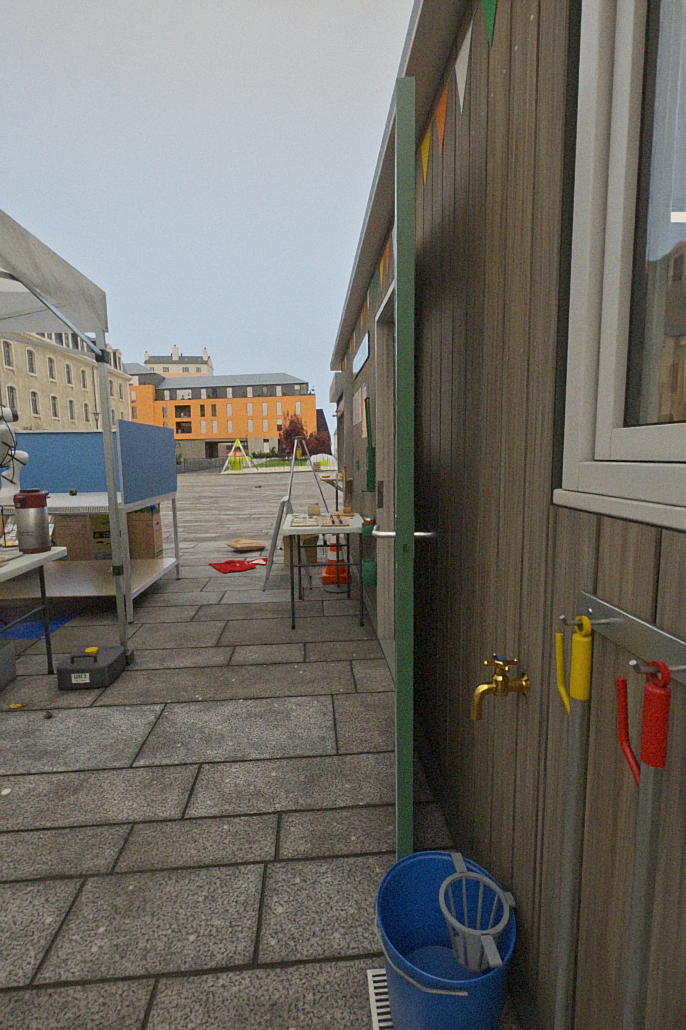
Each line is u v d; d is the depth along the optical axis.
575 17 0.765
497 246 1.061
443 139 1.455
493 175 1.074
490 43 1.066
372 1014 1.054
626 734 0.592
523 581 0.971
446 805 1.598
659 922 0.605
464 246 1.279
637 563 0.630
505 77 0.999
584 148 0.736
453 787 1.504
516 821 1.033
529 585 0.944
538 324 0.882
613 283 0.705
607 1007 0.719
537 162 0.872
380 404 3.001
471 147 1.209
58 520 5.227
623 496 0.664
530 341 0.915
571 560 0.789
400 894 1.138
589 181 0.725
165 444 4.359
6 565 2.261
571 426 0.791
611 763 0.695
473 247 1.212
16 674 2.689
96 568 4.352
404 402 1.107
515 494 0.999
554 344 0.831
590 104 0.718
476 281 1.196
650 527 0.604
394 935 1.118
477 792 1.280
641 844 0.552
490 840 1.196
